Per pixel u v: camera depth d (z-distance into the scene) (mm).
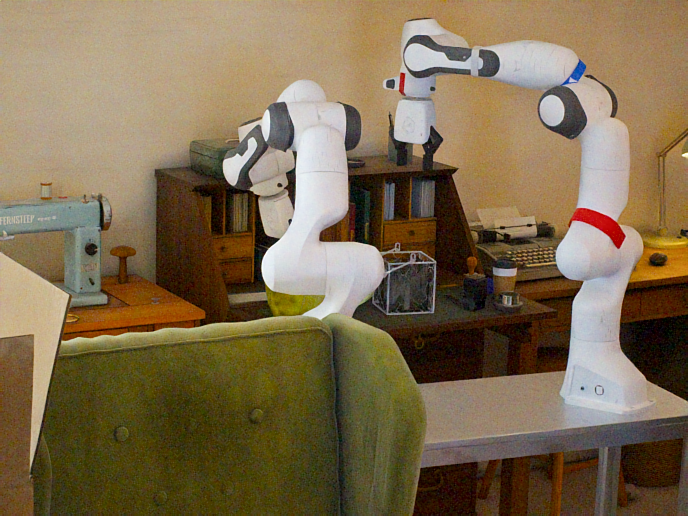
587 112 3821
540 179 5385
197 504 3044
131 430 2976
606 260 3831
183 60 4712
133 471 2981
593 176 3826
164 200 4686
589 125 3824
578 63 3893
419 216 4952
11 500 2412
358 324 3178
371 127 5047
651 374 5643
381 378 3075
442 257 4950
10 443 2384
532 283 4911
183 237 4595
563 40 5325
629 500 5318
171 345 3018
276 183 4222
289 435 3131
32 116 4529
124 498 2976
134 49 4634
